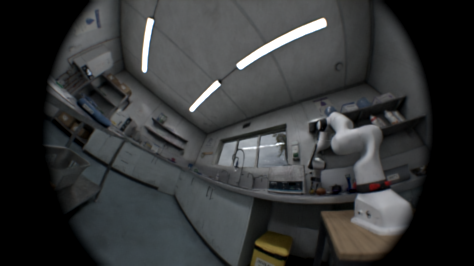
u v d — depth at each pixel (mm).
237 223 523
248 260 320
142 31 551
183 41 905
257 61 1126
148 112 1943
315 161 587
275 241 360
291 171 755
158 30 642
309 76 1044
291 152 1143
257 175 1273
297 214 613
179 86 1796
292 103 1594
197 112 2581
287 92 1446
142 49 866
